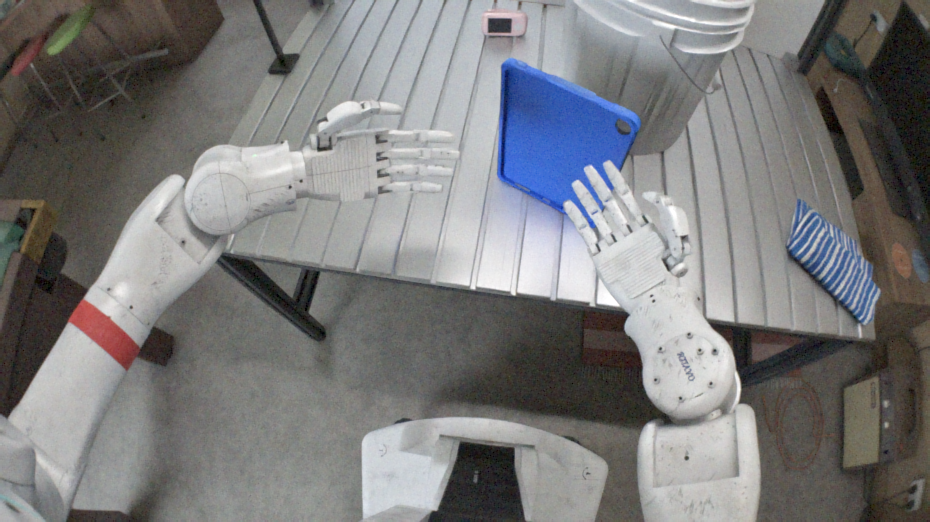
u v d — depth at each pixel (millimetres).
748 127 791
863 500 1013
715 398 290
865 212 998
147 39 1887
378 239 711
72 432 262
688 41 502
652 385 324
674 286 387
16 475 90
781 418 1204
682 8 455
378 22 955
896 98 880
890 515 832
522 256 689
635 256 424
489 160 766
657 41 504
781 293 641
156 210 363
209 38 2153
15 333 591
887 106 944
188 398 1321
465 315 1413
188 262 393
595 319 1382
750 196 728
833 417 1177
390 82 860
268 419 1293
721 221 701
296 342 1396
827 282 623
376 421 1286
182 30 1897
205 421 1289
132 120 1926
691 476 283
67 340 289
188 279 396
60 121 2057
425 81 856
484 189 742
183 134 1829
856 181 1184
